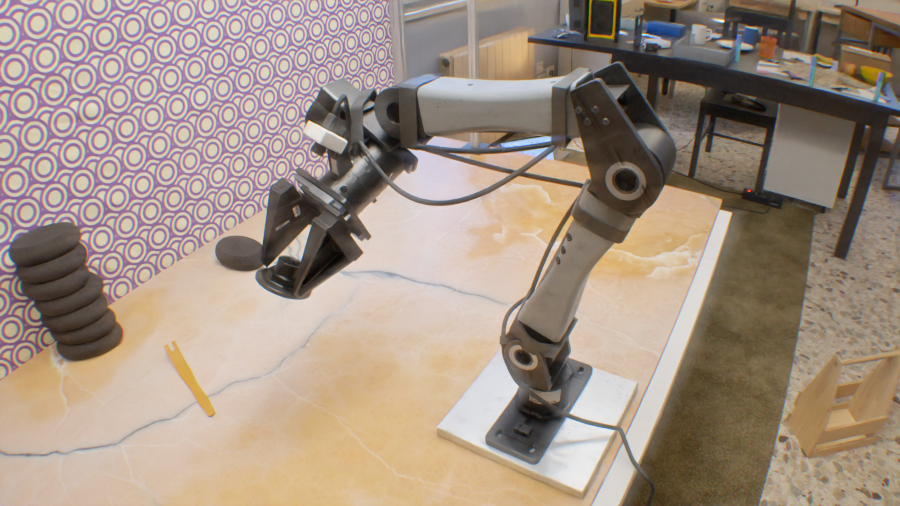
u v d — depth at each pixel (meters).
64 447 0.694
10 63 0.701
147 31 0.900
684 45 2.348
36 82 0.750
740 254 2.389
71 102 0.816
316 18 1.248
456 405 0.752
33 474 0.648
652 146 0.481
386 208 1.259
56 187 0.834
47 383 0.803
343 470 0.682
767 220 2.637
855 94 2.023
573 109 0.489
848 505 1.309
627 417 0.735
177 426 0.740
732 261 2.348
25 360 0.844
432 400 0.780
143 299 0.999
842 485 1.368
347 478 0.672
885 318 1.965
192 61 1.005
